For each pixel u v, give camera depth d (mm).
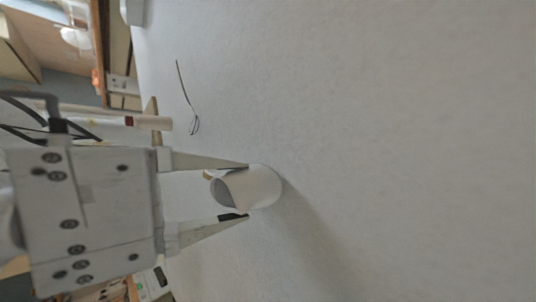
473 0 85
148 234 121
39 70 2037
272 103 192
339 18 131
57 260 101
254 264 253
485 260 91
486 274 91
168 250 137
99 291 2148
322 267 166
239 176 159
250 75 215
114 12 1050
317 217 164
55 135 105
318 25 144
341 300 155
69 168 98
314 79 152
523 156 79
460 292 99
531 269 81
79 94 2302
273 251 218
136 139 627
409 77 105
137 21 617
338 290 156
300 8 154
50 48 1822
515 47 78
